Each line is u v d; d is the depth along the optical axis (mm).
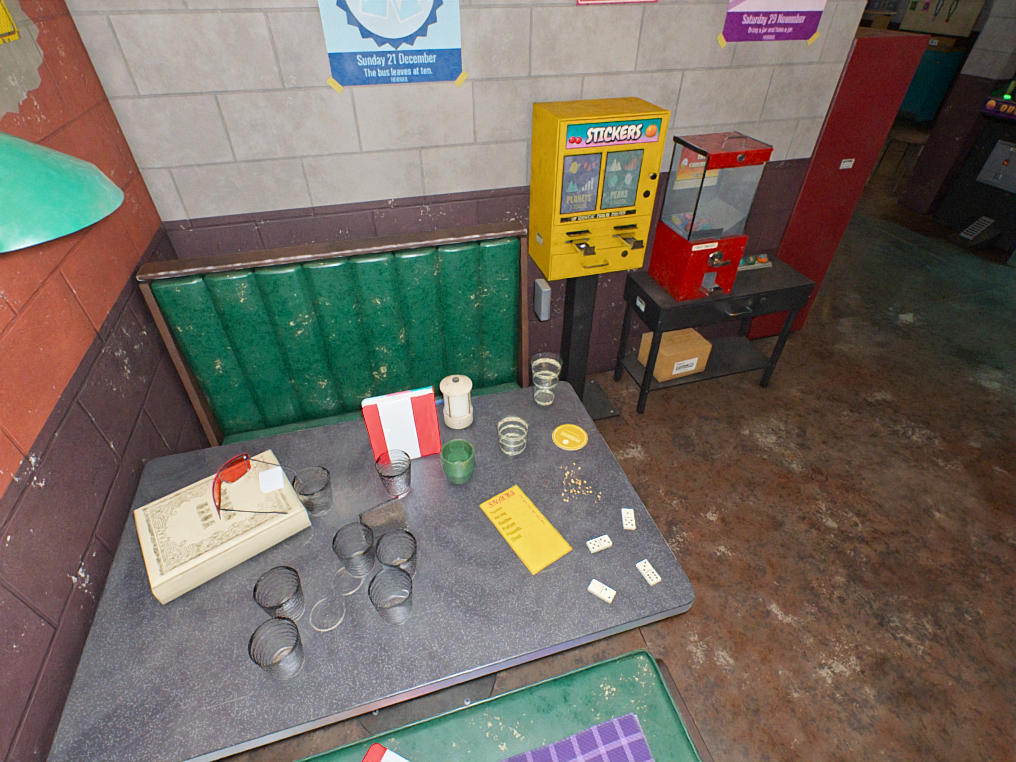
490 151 1891
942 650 1659
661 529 2010
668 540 1971
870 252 3931
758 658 1638
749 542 1965
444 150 1842
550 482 1243
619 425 2459
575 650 1656
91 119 1369
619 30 1764
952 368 2810
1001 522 2038
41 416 966
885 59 2127
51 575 917
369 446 1334
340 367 1773
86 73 1388
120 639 954
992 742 1463
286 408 1813
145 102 1519
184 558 1017
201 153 1638
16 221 533
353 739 1465
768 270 2376
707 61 1914
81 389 1106
